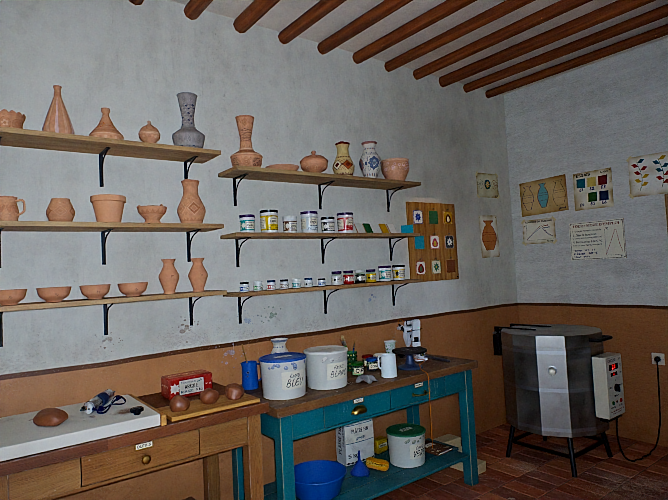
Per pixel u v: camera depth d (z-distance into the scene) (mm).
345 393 2517
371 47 3344
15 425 1922
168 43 2708
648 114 3627
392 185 3428
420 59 3684
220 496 2712
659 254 3582
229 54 2925
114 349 2441
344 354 2646
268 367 2445
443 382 3008
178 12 2754
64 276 2332
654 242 3607
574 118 4058
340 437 3079
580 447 3637
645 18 3117
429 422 3713
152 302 2565
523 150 4423
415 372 2900
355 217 3417
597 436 3842
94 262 2413
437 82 4029
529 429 3313
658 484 2994
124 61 2562
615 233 3813
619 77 3781
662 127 3556
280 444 2319
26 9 2312
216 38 2881
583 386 3202
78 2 2449
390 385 2702
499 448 3698
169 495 2551
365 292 3426
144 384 2514
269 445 2910
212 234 2786
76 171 2393
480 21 3025
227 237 2738
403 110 3771
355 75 3504
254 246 2938
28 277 2245
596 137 3921
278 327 2998
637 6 2905
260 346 2918
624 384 3781
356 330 3356
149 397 2454
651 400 3636
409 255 3693
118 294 2469
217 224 2550
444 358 3281
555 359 3220
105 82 2499
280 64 3134
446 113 4070
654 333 3614
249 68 2999
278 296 3013
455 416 3889
